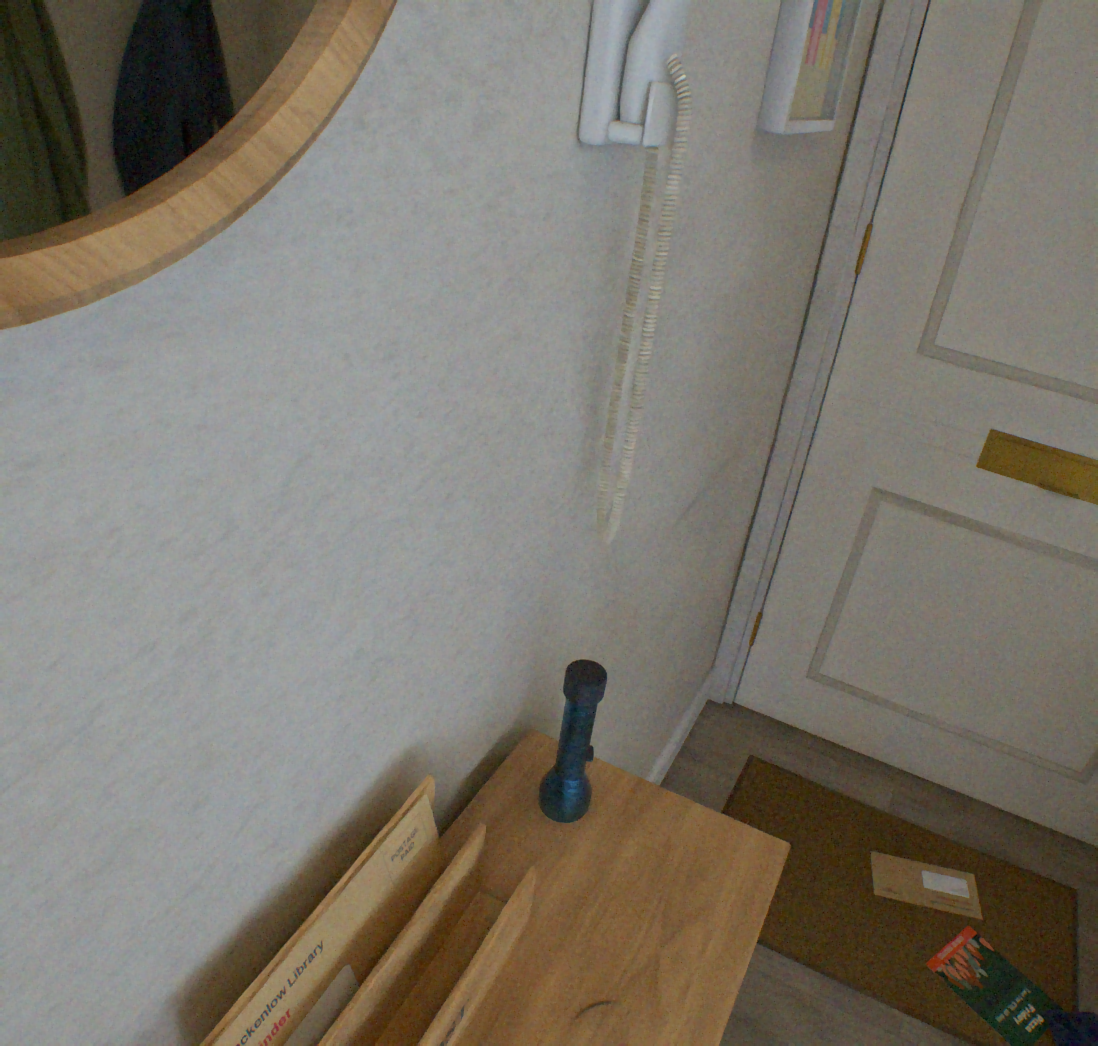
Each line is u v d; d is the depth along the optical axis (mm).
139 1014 393
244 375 325
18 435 245
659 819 686
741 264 977
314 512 397
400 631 516
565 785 660
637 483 881
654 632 1225
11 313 205
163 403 293
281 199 310
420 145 373
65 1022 345
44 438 253
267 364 335
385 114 345
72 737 302
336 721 481
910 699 1768
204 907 417
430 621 549
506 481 584
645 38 462
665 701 1535
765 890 634
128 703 324
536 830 664
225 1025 400
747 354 1173
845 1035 1311
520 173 460
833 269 1459
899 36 1251
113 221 232
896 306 1449
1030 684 1621
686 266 788
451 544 540
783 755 1872
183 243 246
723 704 2003
